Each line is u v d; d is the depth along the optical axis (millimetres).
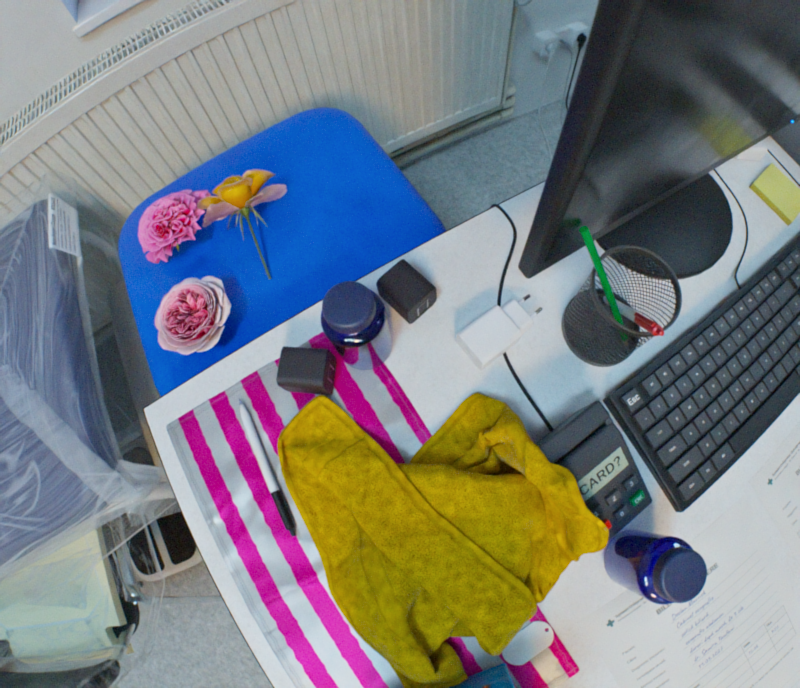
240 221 529
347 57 846
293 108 894
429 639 304
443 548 316
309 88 862
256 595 343
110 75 578
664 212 438
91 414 511
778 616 299
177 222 507
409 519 325
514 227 445
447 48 958
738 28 157
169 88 674
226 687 953
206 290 474
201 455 389
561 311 421
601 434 325
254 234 520
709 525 340
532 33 1190
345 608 321
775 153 487
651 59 151
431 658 309
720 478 354
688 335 385
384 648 296
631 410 361
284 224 551
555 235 279
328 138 602
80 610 618
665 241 429
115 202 813
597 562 339
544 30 1199
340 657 322
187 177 602
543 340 412
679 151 267
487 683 285
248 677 966
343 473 357
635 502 325
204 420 401
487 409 377
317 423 391
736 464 357
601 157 212
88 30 556
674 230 431
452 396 399
